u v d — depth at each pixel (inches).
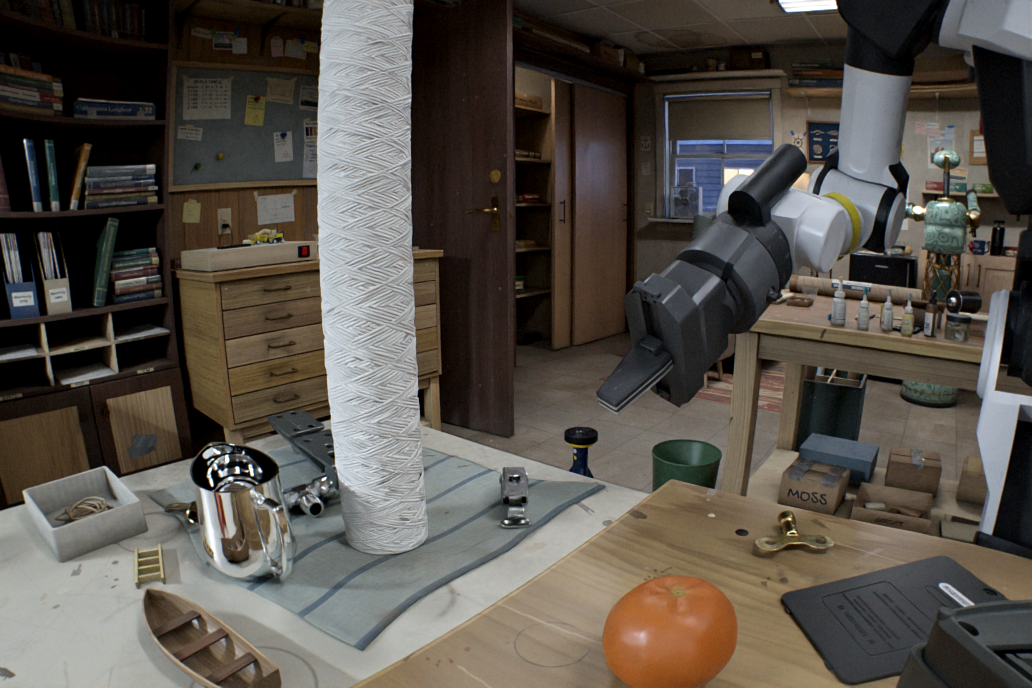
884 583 11.93
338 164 13.99
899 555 13.19
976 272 122.33
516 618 12.29
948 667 6.72
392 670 10.37
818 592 12.08
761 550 14.52
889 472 65.91
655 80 187.52
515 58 147.13
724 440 108.07
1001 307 20.53
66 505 16.52
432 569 15.44
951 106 132.17
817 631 10.68
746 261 18.57
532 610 12.59
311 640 12.08
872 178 26.14
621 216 197.91
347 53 13.37
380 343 14.94
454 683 10.11
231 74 90.78
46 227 70.66
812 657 10.03
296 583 14.27
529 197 182.23
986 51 18.54
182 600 11.76
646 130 196.35
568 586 13.53
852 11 22.22
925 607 10.79
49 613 11.64
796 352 58.90
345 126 13.75
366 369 14.95
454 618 13.41
